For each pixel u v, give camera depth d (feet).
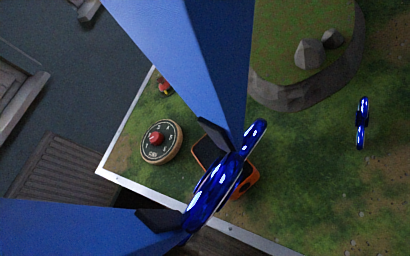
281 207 1.044
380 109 1.048
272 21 1.439
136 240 0.170
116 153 1.746
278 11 1.457
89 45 4.098
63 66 3.788
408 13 1.204
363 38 1.240
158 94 1.852
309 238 0.941
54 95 3.732
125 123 1.866
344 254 0.867
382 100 1.062
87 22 4.018
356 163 0.990
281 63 1.251
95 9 3.815
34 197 3.543
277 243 0.984
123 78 4.768
